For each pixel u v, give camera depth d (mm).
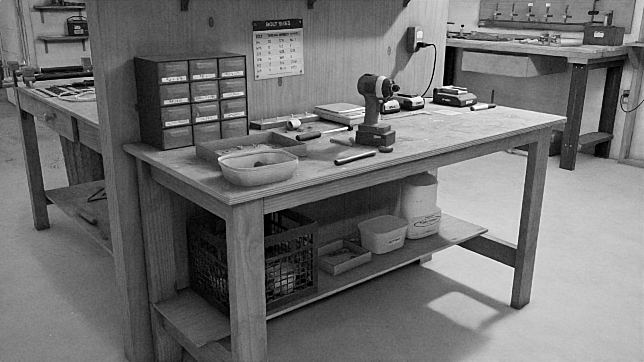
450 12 5631
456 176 4211
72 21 6018
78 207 2995
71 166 3579
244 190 1396
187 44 1876
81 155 3522
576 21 4687
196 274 2001
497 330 2292
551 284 2657
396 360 2102
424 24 2546
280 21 2075
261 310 1544
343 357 2117
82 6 5975
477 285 2644
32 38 5969
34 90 2624
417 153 1731
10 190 3863
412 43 2482
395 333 2268
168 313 1896
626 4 4373
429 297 2537
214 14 1910
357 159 1647
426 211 2458
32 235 3156
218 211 1523
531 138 2188
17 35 6030
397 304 2479
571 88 4237
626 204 3671
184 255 2058
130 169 1855
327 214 2451
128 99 1797
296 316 2383
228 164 1510
